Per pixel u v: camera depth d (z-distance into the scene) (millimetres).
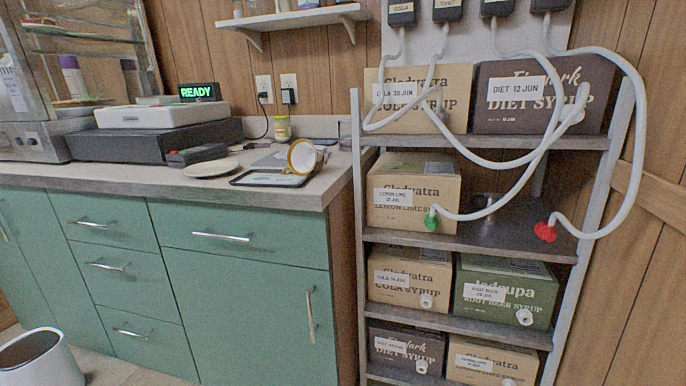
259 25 1072
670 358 462
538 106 662
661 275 491
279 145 1182
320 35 1142
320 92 1220
